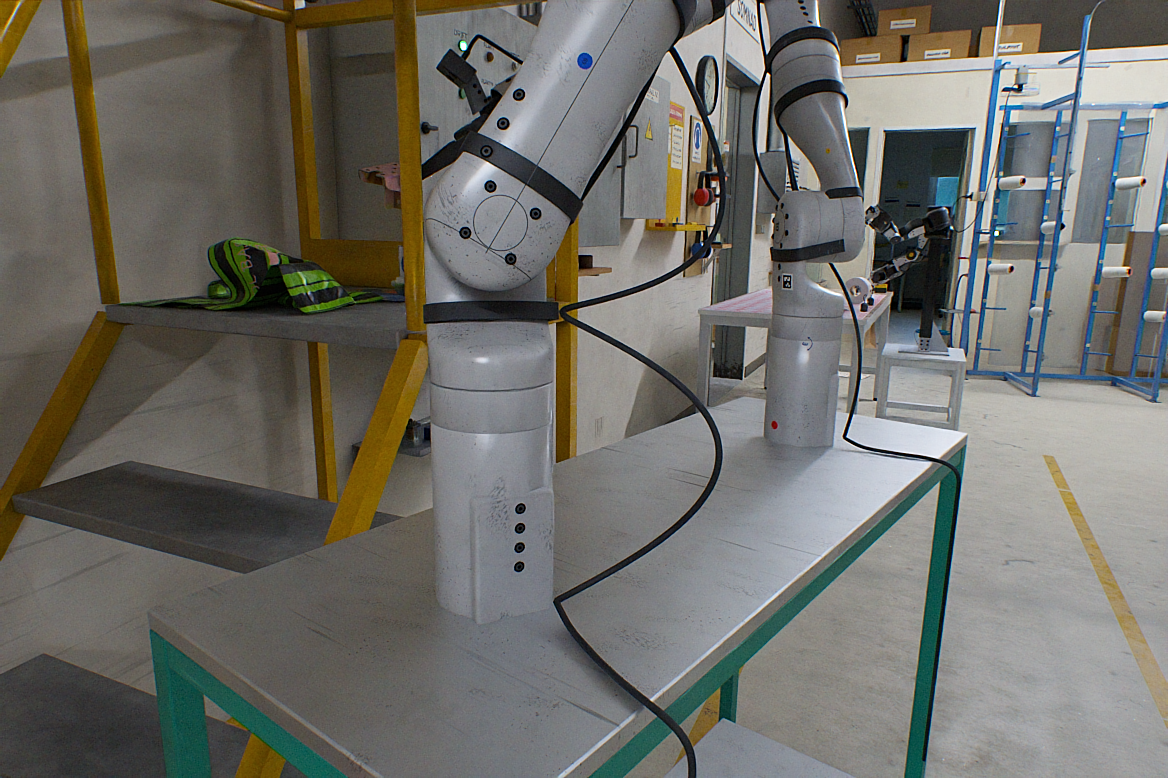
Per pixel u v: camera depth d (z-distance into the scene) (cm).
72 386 113.9
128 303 117.6
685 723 177.6
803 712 182.3
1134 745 172.4
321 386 161.1
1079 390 553.7
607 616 57.1
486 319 56.2
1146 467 375.6
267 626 54.9
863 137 1088.3
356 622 55.7
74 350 122.0
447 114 169.0
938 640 99.6
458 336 54.4
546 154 49.0
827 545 70.4
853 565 261.8
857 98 722.1
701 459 95.5
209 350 145.0
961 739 173.5
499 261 49.7
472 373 52.5
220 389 148.2
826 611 230.3
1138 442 419.8
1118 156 541.7
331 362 175.2
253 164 149.8
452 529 55.7
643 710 46.4
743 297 443.1
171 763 59.1
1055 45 976.4
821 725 177.6
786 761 118.4
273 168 154.4
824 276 764.8
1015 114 672.8
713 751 120.4
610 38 48.6
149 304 116.6
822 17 737.8
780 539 71.5
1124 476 361.3
